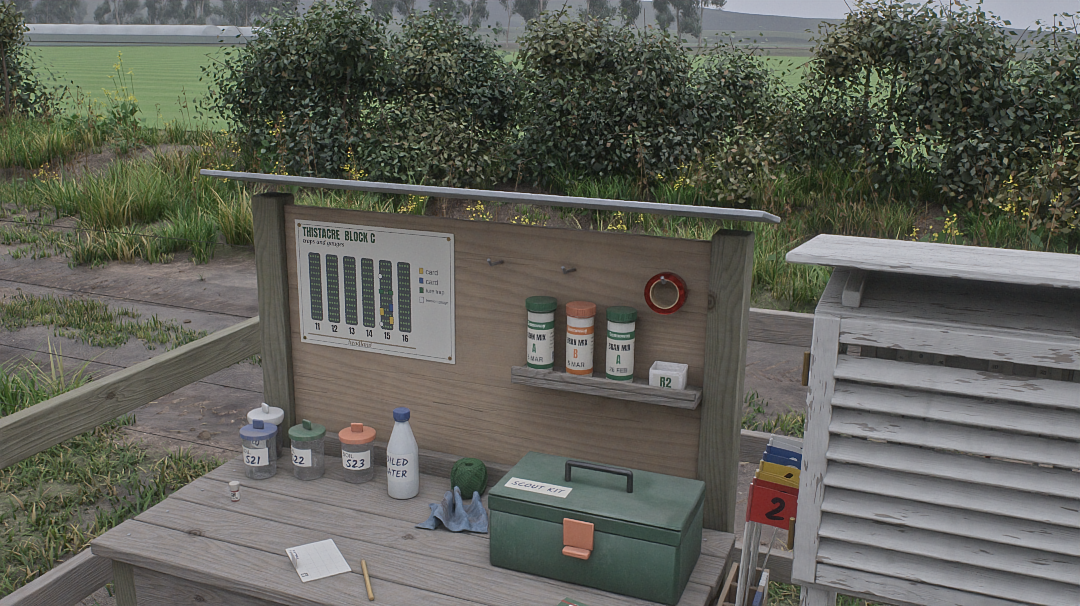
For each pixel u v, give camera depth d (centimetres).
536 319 195.5
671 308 186.4
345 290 218.8
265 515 199.2
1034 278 121.2
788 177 968.6
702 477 194.6
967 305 140.3
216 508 201.8
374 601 169.4
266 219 219.5
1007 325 130.6
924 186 916.6
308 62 1070.8
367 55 1041.2
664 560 167.1
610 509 171.0
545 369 198.3
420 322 213.4
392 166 1055.2
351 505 203.9
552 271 198.9
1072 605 131.5
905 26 916.8
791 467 166.8
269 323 226.2
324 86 1126.2
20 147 1220.5
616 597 171.8
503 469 211.5
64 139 1331.4
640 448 201.0
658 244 189.2
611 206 177.3
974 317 134.2
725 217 181.3
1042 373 154.3
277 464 223.0
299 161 1074.3
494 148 1145.3
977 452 131.0
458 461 208.7
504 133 1114.3
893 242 163.1
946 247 158.6
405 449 203.9
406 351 216.5
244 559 182.4
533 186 1014.1
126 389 210.9
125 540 188.7
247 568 179.4
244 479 215.2
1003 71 892.2
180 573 180.9
